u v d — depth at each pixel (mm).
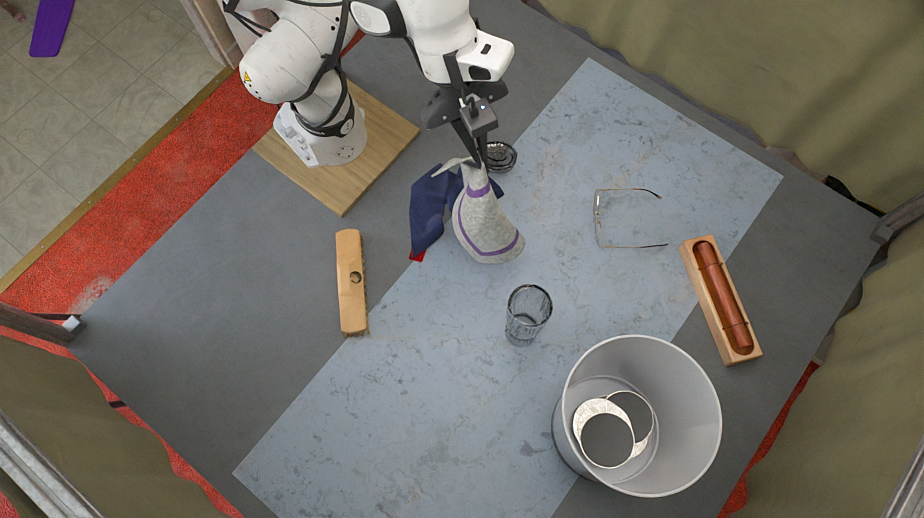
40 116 2382
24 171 2303
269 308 1356
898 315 1121
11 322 1165
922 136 1206
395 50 1581
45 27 2511
